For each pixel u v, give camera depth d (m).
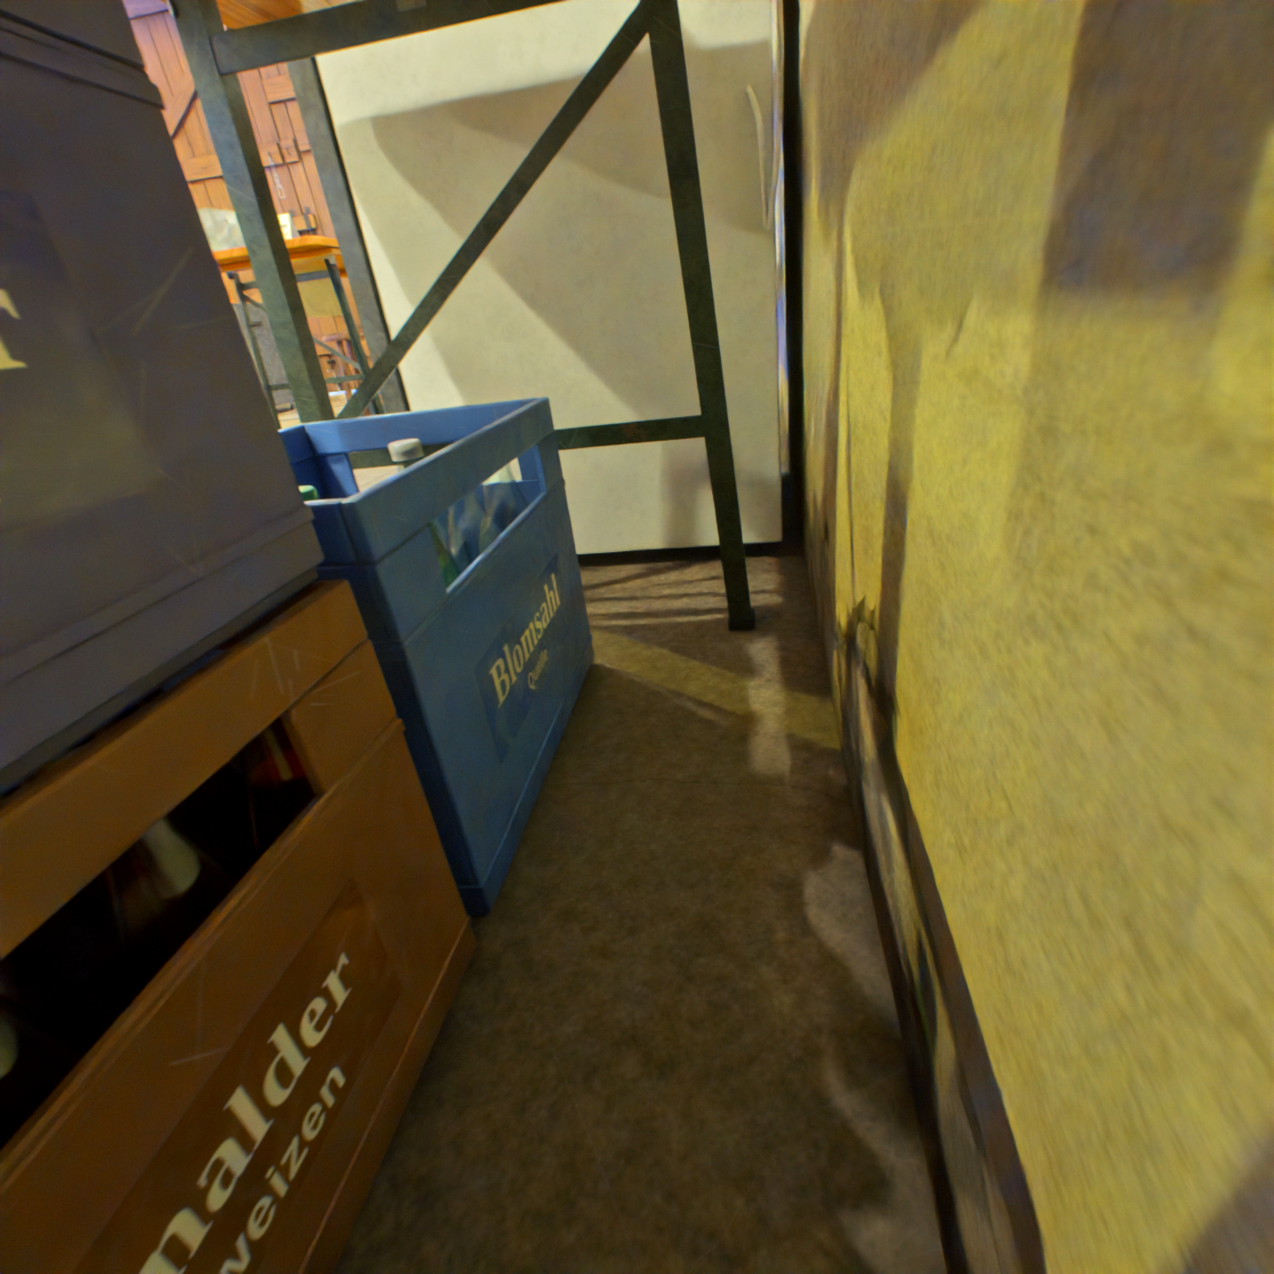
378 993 0.349
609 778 0.625
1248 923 0.099
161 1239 0.225
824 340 0.660
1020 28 0.172
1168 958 0.119
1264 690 0.095
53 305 0.207
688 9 0.773
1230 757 0.102
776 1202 0.320
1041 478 0.168
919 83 0.273
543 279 0.931
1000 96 0.187
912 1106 0.350
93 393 0.219
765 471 1.014
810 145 0.729
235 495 0.279
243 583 0.281
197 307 0.264
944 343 0.249
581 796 0.607
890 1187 0.320
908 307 0.303
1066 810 0.159
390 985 0.359
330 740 0.317
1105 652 0.139
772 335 0.924
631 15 0.579
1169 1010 0.119
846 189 0.480
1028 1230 0.190
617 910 0.487
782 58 0.731
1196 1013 0.112
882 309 0.360
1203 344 0.106
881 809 0.417
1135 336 0.125
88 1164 0.203
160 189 0.249
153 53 4.661
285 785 0.328
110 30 0.232
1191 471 0.110
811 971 0.426
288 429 0.708
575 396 1.001
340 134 0.882
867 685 0.459
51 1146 0.191
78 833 0.202
